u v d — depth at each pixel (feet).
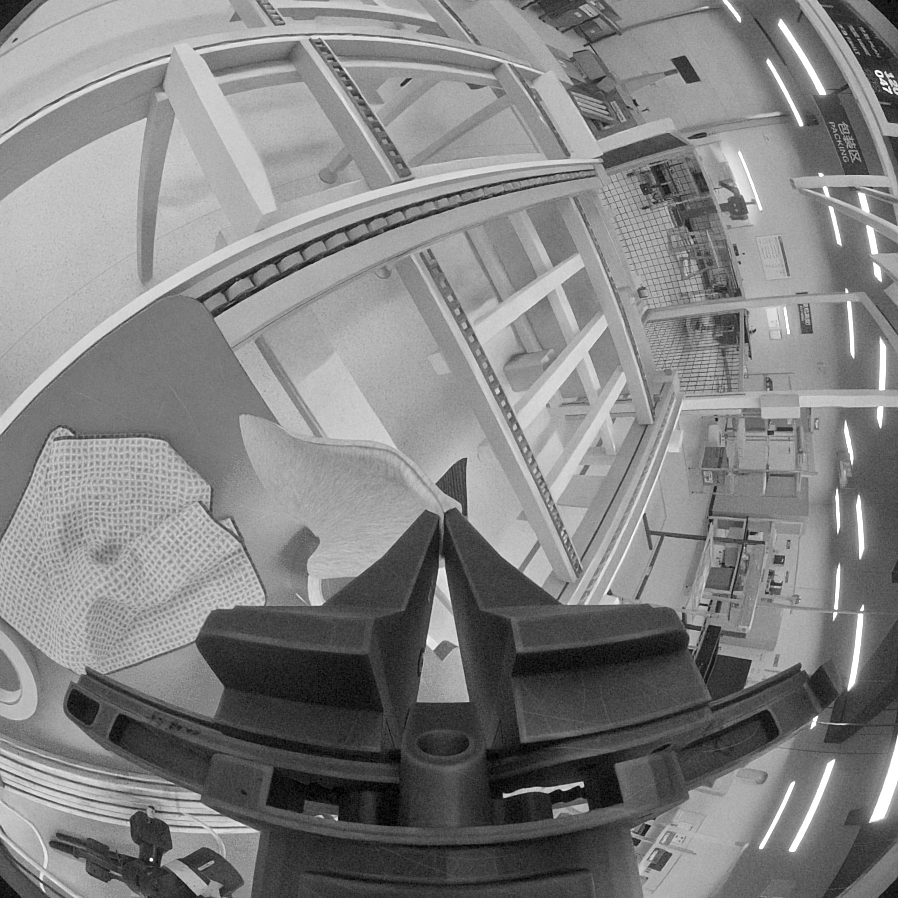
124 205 2.284
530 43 2.523
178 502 0.993
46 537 0.634
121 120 0.789
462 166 2.035
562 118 2.884
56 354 2.072
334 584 1.377
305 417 1.822
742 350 5.123
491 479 5.826
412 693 0.267
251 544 1.170
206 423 1.069
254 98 2.949
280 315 1.366
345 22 3.453
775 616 17.431
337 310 4.111
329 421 1.830
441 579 2.315
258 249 1.227
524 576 0.264
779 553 21.888
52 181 1.523
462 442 5.421
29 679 0.478
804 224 12.676
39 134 0.389
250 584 1.149
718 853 7.922
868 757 5.578
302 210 1.398
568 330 3.464
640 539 10.205
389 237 1.643
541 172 2.543
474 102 5.601
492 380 2.162
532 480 2.420
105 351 0.816
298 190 3.623
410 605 0.246
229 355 1.110
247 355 3.458
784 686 0.165
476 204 2.033
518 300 2.599
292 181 3.553
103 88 0.492
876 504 17.250
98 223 2.127
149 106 0.840
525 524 2.727
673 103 12.799
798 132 8.809
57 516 0.661
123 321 0.862
